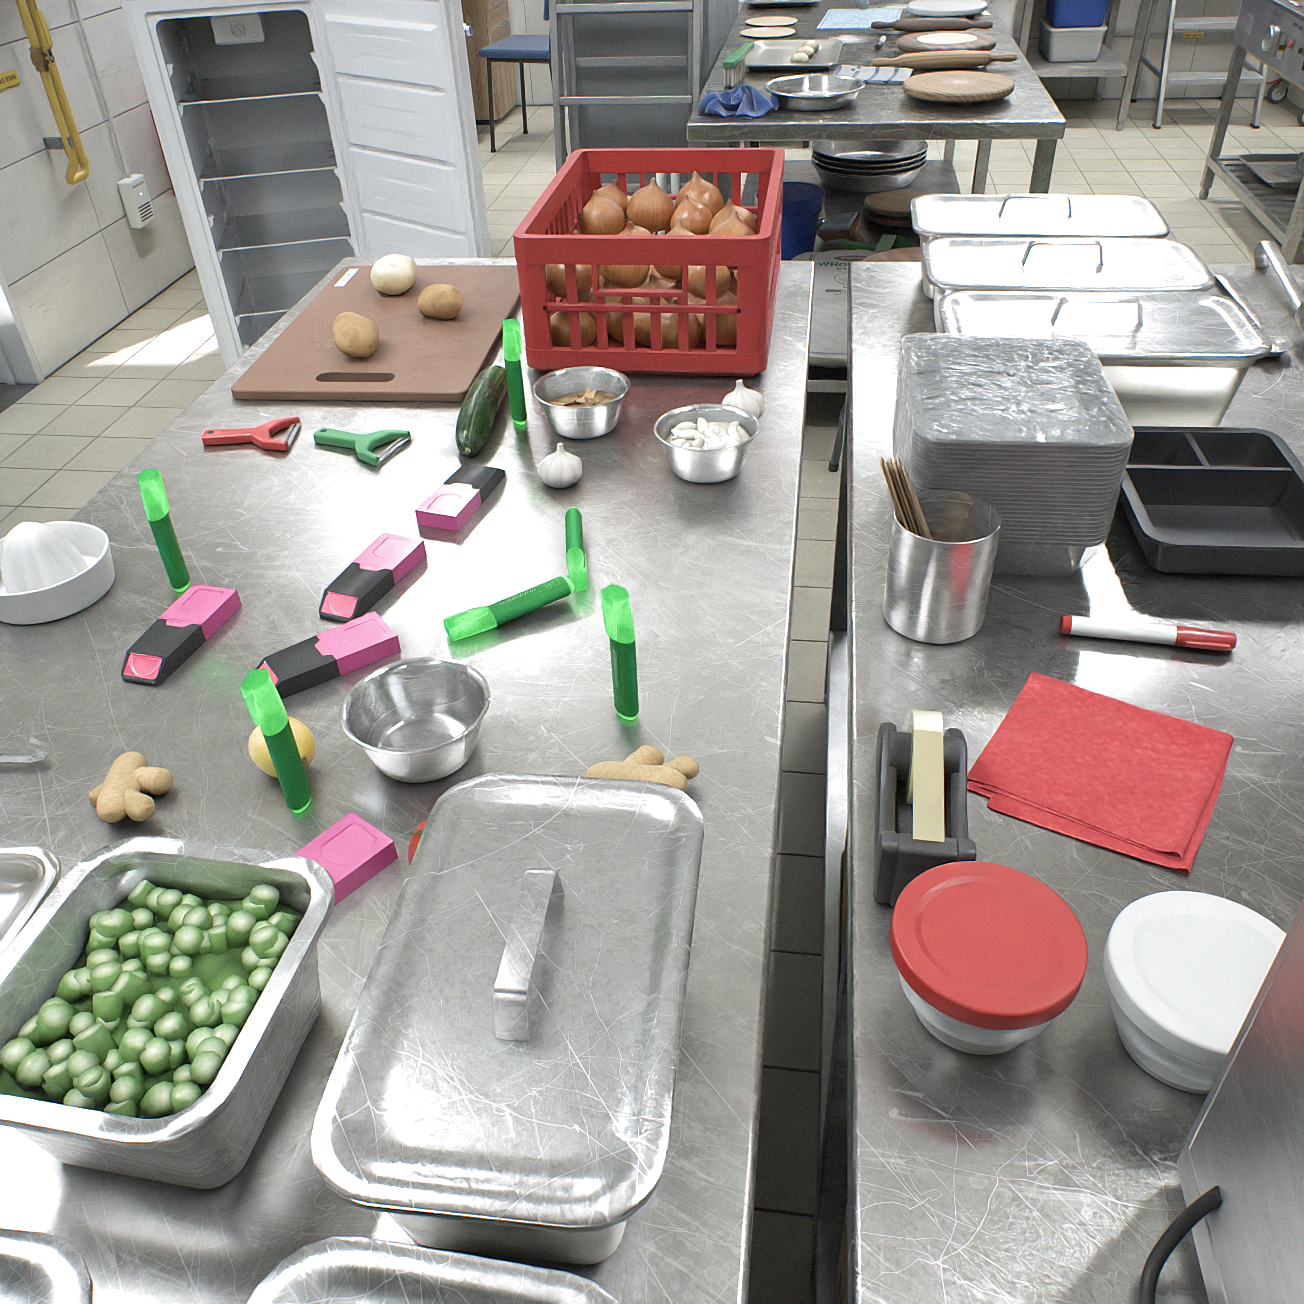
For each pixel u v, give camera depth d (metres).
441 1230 0.527
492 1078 0.522
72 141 3.531
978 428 0.991
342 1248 0.460
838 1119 1.084
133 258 4.029
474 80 6.027
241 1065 0.531
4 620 1.003
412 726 0.868
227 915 0.634
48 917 0.607
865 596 0.988
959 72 2.741
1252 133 5.406
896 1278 0.538
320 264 3.116
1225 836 0.751
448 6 2.204
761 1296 1.334
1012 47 3.138
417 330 1.492
